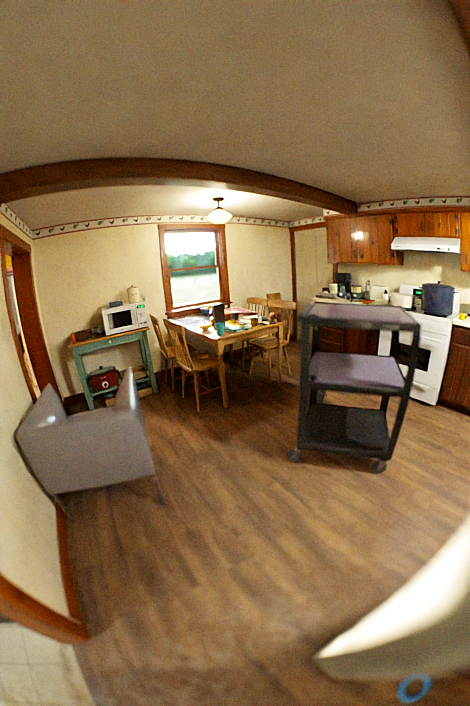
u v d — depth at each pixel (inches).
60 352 93.86
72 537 37.95
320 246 137.95
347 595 26.67
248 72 21.25
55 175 35.85
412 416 75.56
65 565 28.81
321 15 8.84
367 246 100.27
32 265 75.42
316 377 57.31
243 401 100.07
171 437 78.94
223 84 24.00
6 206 42.06
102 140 33.60
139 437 44.65
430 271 87.34
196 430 82.58
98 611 22.60
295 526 44.53
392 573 28.10
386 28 7.97
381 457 52.83
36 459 35.37
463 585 3.50
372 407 85.75
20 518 24.21
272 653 18.15
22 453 36.56
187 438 78.35
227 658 17.54
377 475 54.39
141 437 44.92
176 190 75.86
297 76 21.68
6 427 33.16
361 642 7.73
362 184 70.57
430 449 57.91
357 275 121.86
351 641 9.86
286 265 158.62
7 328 44.43
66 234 83.75
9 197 32.30
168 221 109.31
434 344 72.73
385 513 42.55
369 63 15.52
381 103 24.47
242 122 36.41
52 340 90.63
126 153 42.08
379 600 23.63
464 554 5.55
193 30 11.95
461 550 6.28
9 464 29.10
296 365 131.85
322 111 30.97
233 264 136.04
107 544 38.53
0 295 41.60
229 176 60.02
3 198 31.24
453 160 35.65
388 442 55.99
